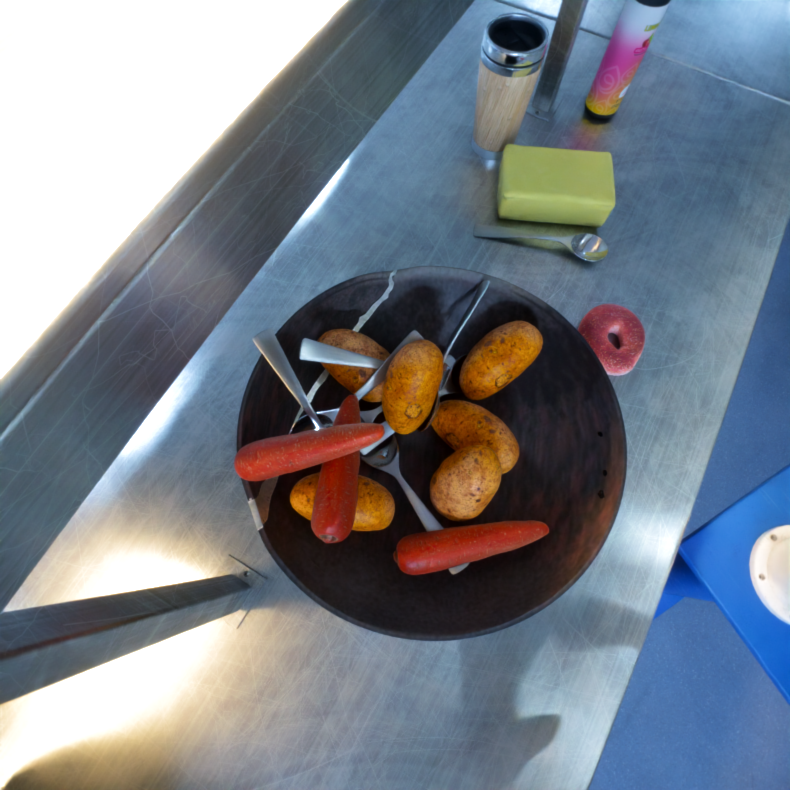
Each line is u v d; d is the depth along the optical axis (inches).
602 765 46.06
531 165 24.15
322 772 17.28
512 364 19.00
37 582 19.67
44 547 6.22
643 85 29.07
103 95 5.87
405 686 18.23
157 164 5.45
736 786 45.18
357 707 18.00
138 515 20.58
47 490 5.79
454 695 18.09
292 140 6.84
